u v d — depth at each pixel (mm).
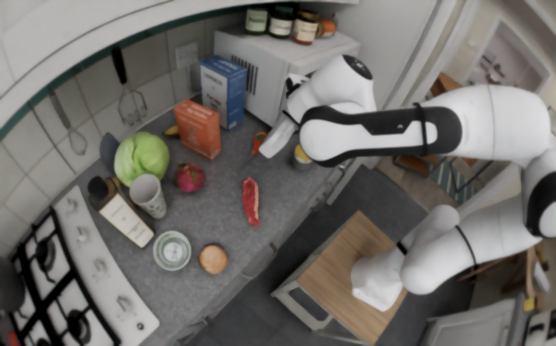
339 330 1159
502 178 1070
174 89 687
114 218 315
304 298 1042
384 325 588
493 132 177
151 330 341
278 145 471
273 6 677
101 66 394
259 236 532
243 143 688
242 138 699
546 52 679
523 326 372
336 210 1671
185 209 533
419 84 1227
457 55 1754
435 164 1887
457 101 204
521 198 203
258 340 1063
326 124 307
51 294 272
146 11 206
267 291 1255
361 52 813
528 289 513
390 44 705
